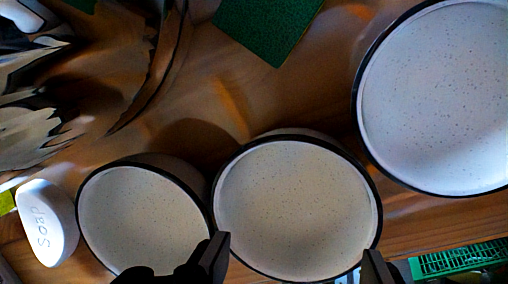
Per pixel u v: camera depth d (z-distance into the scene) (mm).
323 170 277
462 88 236
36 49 131
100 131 235
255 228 290
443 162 238
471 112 237
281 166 285
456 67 232
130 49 196
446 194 213
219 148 303
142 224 331
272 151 276
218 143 302
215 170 312
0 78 120
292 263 274
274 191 294
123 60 194
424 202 280
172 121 304
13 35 119
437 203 278
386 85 241
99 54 171
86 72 167
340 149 219
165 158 273
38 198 330
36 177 362
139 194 324
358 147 276
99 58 172
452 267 1001
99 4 158
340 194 278
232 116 290
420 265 999
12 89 128
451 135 243
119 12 174
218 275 156
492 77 226
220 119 293
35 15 125
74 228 358
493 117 231
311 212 292
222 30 243
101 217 308
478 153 231
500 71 222
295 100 273
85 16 151
